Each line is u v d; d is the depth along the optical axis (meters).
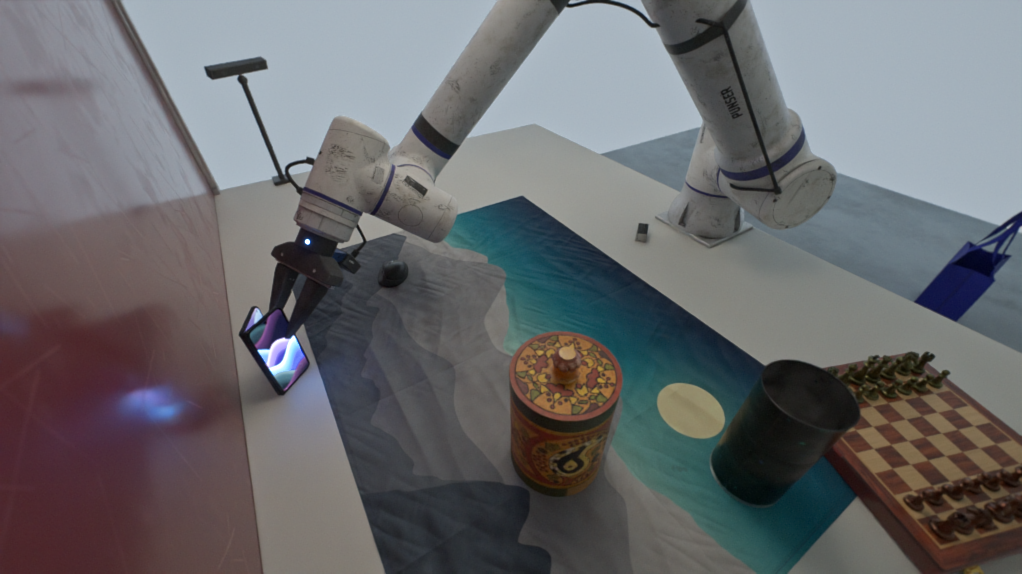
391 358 0.770
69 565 0.242
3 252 0.293
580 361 0.475
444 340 0.805
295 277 0.709
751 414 0.497
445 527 0.541
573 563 0.509
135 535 0.308
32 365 0.276
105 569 0.267
